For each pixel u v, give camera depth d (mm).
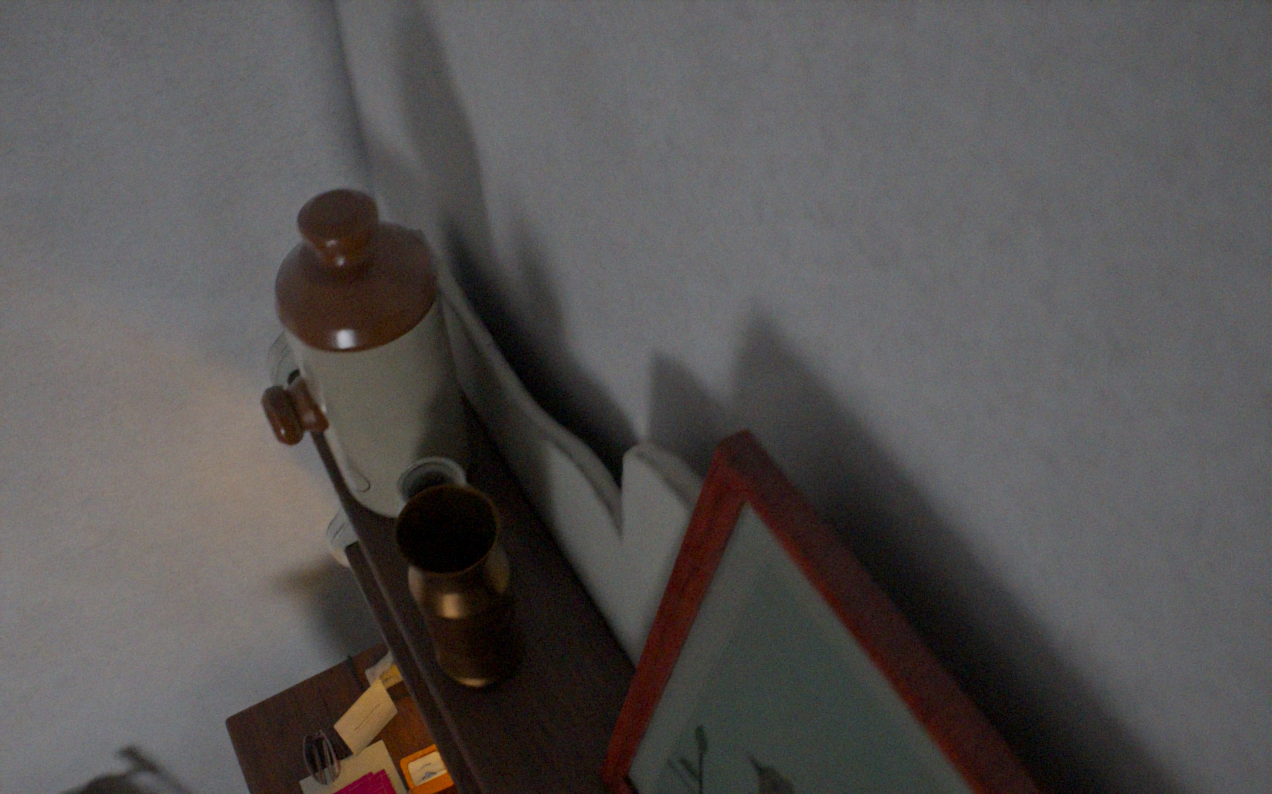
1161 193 187
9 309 859
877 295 295
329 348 533
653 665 457
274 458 1228
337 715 1240
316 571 1459
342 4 797
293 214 980
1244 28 156
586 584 657
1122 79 184
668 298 439
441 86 626
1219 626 218
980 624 316
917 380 295
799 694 364
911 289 279
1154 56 175
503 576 536
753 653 387
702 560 386
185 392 1064
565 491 599
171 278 947
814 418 363
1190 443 206
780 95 296
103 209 848
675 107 359
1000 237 237
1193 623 225
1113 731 271
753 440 348
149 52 770
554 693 611
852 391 331
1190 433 205
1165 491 219
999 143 223
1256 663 211
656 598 513
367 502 675
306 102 895
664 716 486
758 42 294
